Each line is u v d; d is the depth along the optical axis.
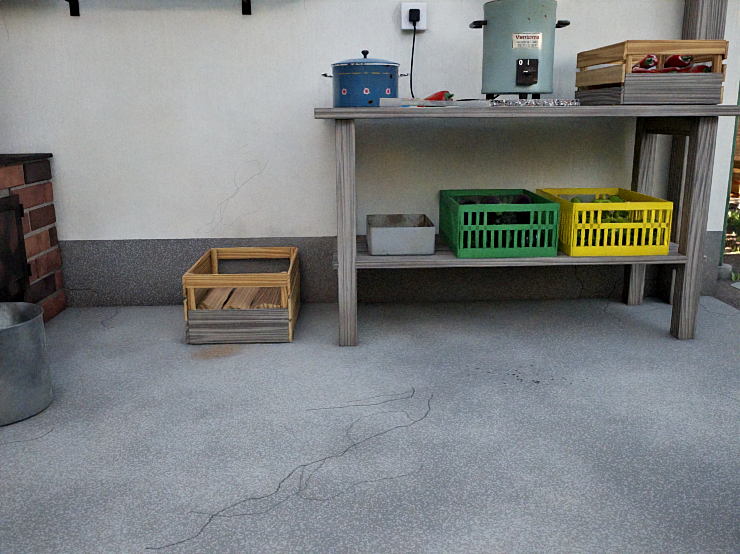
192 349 2.029
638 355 1.947
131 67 2.298
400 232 2.040
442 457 1.382
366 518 1.176
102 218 2.414
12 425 1.539
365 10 2.284
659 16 2.324
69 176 2.375
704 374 1.802
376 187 2.425
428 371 1.842
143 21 2.266
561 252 2.086
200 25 2.275
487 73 2.059
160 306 2.486
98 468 1.349
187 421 1.553
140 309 2.450
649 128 2.276
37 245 2.237
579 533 1.128
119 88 2.313
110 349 2.034
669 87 1.926
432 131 2.386
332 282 2.500
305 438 1.468
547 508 1.201
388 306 2.462
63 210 2.402
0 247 1.963
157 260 2.457
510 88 2.011
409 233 2.041
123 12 2.257
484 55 2.068
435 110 1.862
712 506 1.201
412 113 1.862
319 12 2.280
